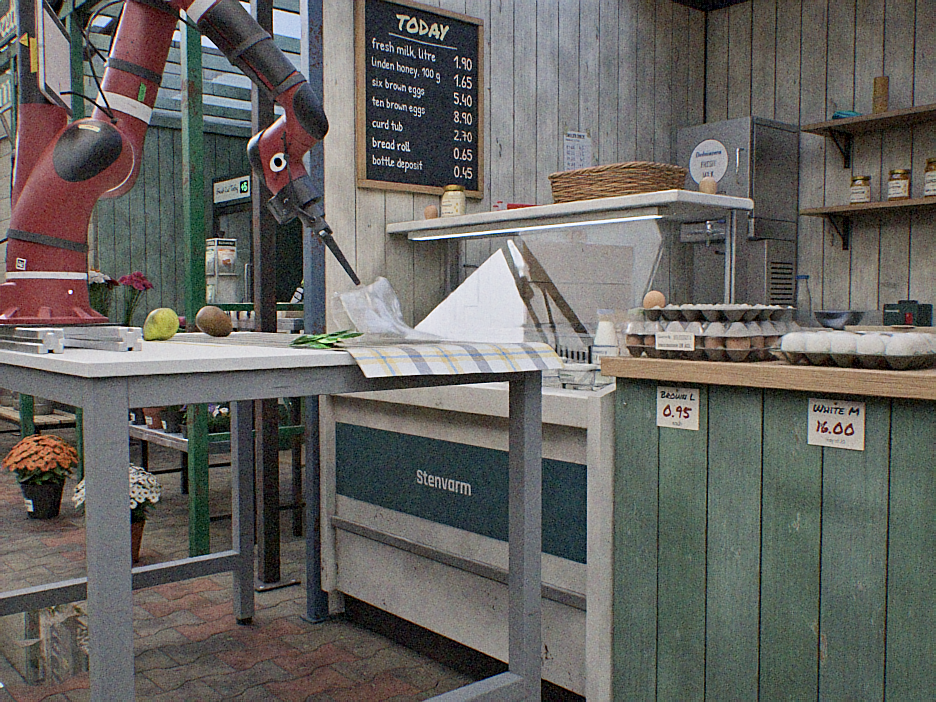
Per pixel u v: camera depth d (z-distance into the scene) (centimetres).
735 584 173.8
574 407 199.6
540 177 338.0
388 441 258.6
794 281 368.7
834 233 357.4
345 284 285.8
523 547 183.6
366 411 266.6
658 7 377.2
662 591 187.0
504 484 222.1
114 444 130.1
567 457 205.9
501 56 323.4
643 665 191.6
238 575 280.2
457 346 169.3
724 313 176.8
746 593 172.1
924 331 176.1
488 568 225.1
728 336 171.8
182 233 729.1
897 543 150.0
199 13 175.0
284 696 229.5
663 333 182.5
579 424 198.7
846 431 155.8
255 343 190.2
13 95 516.8
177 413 399.3
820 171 360.8
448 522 239.2
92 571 131.0
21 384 155.2
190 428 349.2
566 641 208.2
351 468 273.6
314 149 276.8
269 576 320.4
